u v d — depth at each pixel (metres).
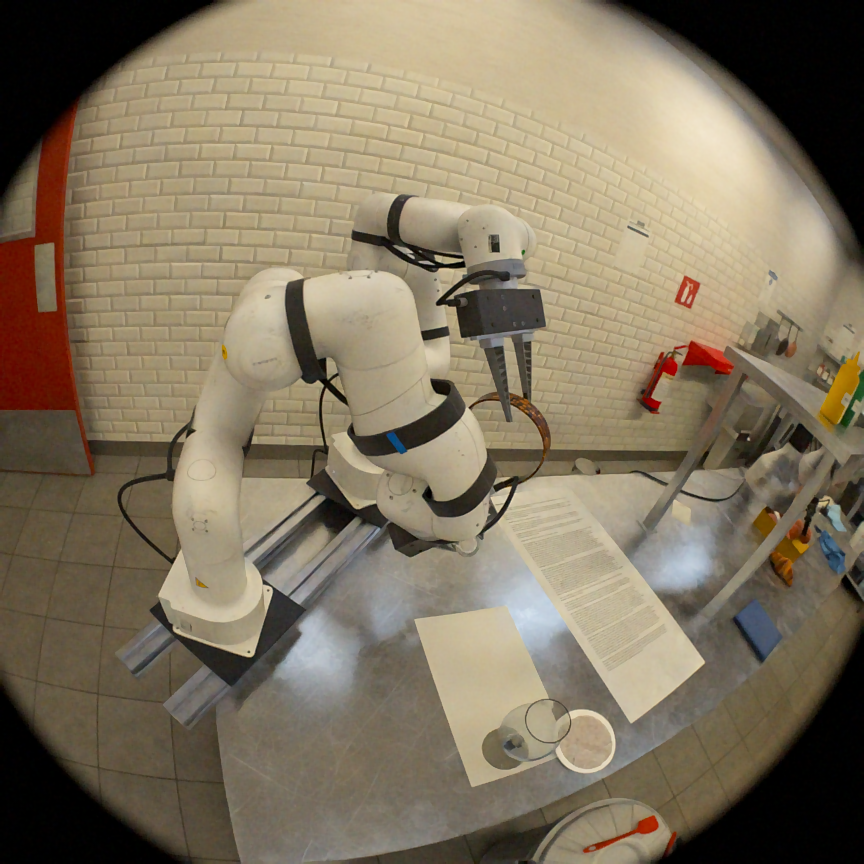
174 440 0.478
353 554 0.767
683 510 1.155
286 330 0.313
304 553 0.759
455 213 0.557
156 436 1.978
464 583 0.789
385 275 0.332
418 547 0.584
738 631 0.779
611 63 1.309
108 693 1.025
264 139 1.311
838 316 2.856
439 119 1.430
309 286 0.318
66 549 1.409
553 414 2.638
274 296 0.317
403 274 0.719
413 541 0.561
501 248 0.504
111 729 0.921
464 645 0.676
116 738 0.903
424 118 1.416
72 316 1.451
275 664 0.569
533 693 0.616
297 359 0.324
